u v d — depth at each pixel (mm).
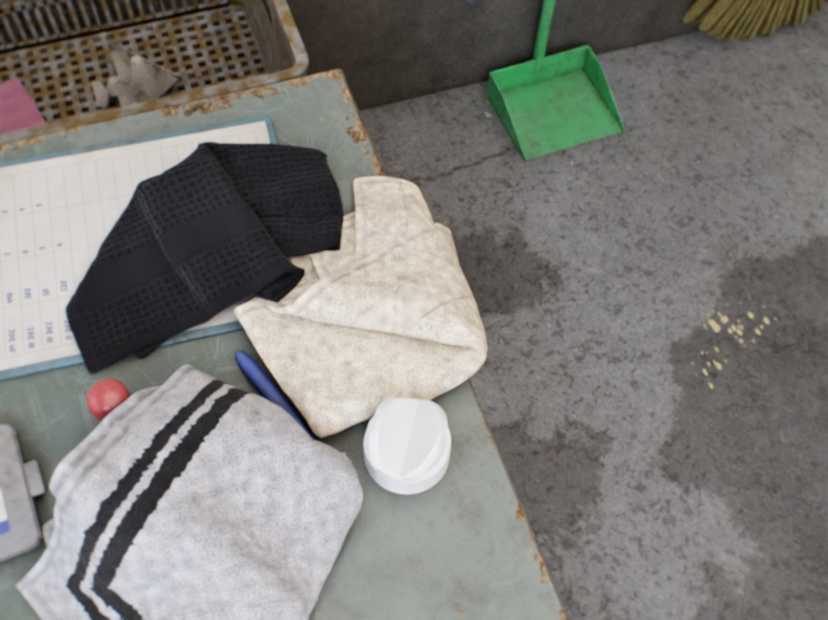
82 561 627
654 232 1790
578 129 1913
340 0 1660
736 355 1659
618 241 1777
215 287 749
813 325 1696
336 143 868
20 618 644
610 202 1824
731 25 1978
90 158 846
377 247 777
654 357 1652
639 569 1459
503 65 1952
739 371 1643
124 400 660
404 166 1853
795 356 1662
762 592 1447
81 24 1523
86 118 1018
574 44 1970
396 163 1857
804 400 1618
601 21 1938
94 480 605
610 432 1576
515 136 1872
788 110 1962
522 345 1656
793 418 1600
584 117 1930
